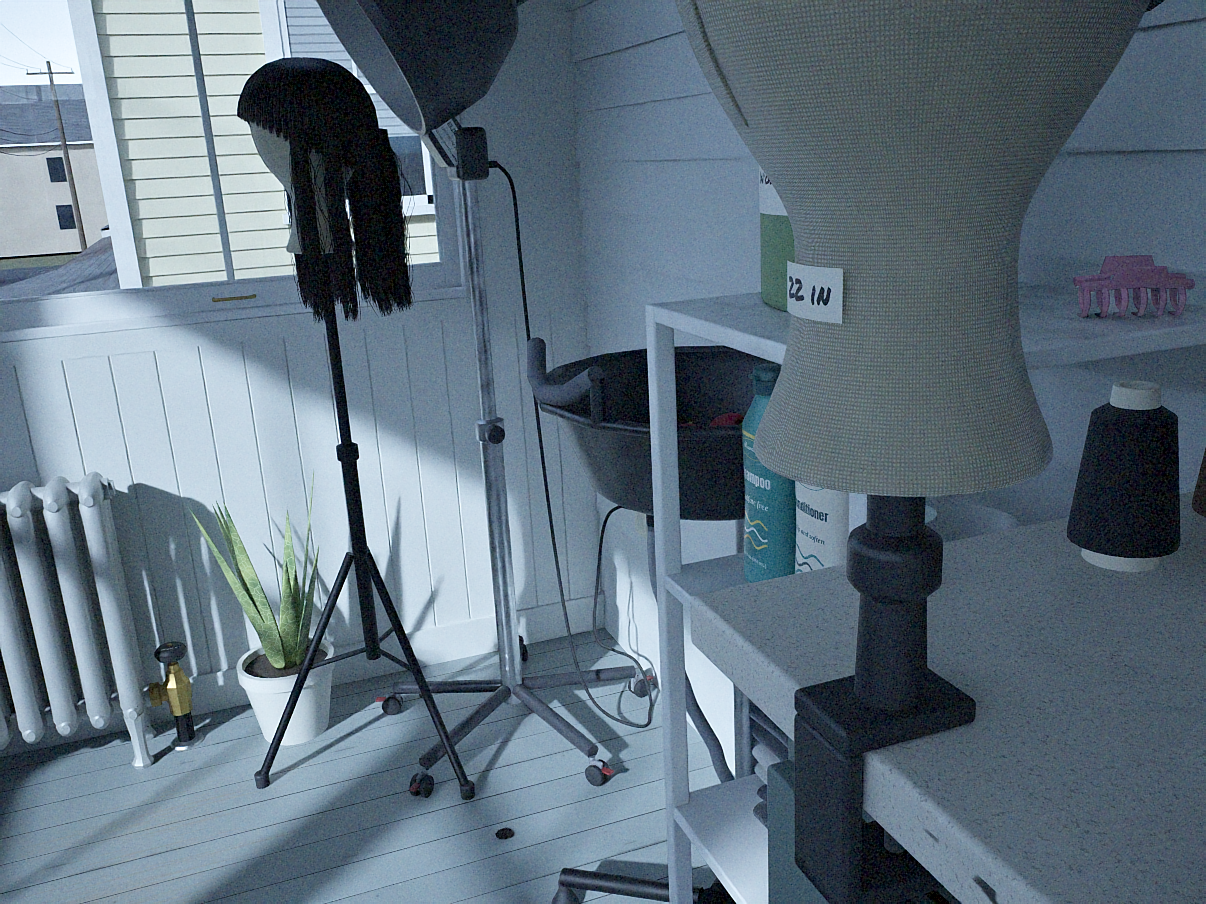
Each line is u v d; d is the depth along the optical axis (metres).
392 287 1.803
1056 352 0.731
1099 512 0.593
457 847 1.805
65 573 1.954
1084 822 0.387
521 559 2.484
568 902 1.632
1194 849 0.370
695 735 2.107
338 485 2.283
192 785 2.029
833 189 0.364
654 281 2.000
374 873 1.751
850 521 0.725
